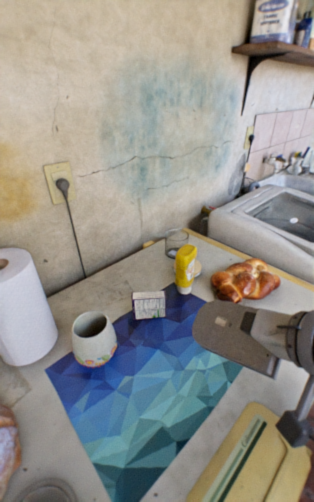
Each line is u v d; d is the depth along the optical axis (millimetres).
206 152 1159
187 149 1057
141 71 766
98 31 638
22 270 443
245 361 356
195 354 546
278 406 457
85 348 472
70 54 614
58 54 596
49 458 392
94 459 390
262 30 957
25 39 542
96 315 536
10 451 374
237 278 675
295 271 857
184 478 372
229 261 847
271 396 472
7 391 480
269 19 932
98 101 708
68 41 600
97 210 852
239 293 650
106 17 639
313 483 1011
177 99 911
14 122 587
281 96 1462
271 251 896
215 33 917
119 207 916
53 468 381
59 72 612
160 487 363
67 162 707
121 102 759
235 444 403
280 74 1357
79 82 653
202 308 477
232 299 641
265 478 368
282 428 248
